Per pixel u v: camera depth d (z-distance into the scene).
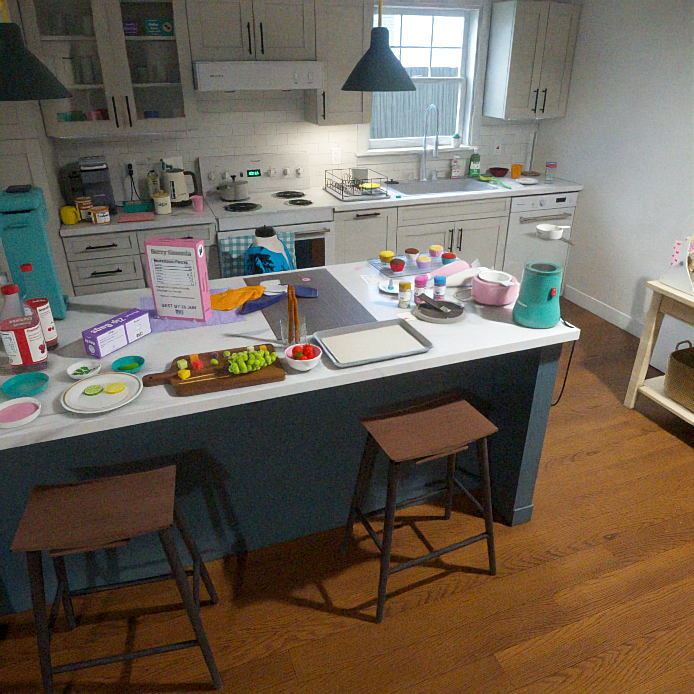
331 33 3.457
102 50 3.074
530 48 3.954
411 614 1.967
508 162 4.622
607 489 2.541
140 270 3.359
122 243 3.265
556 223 4.297
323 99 3.563
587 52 3.969
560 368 3.545
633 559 2.180
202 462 1.966
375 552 2.218
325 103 3.618
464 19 4.123
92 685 1.734
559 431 2.942
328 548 2.237
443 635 1.894
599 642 1.866
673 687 1.725
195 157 3.762
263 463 2.062
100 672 1.772
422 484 2.409
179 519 1.710
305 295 2.193
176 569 1.543
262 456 2.047
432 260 2.603
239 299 2.135
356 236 3.771
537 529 2.325
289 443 2.065
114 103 3.166
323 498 2.241
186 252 1.879
